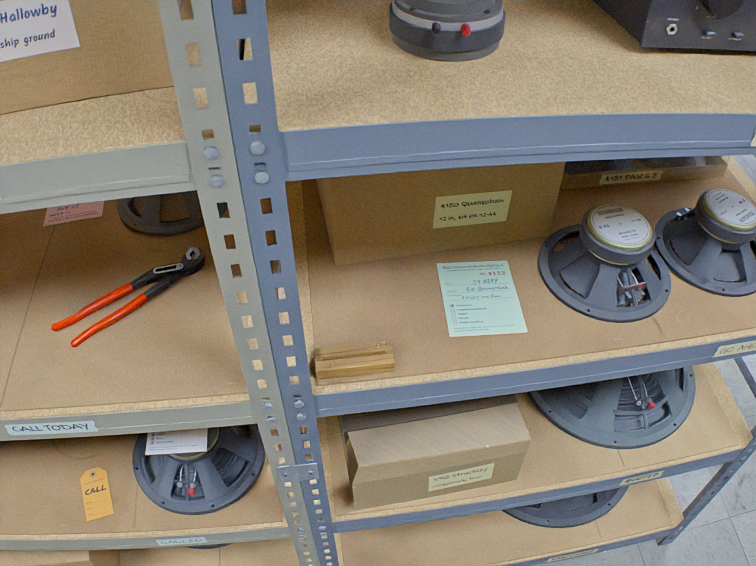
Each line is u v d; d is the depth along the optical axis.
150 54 0.544
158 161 0.517
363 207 0.874
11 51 0.508
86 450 1.151
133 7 0.509
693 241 0.957
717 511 1.594
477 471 1.066
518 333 0.856
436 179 0.866
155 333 0.848
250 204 0.562
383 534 1.455
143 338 0.842
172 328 0.855
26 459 1.127
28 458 1.129
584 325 0.866
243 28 0.444
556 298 0.902
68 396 0.770
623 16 0.654
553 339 0.849
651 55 0.642
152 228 0.990
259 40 0.453
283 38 0.646
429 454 1.008
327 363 0.794
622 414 1.169
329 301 0.894
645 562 1.504
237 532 1.060
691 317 0.877
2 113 0.549
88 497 1.079
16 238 0.986
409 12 0.589
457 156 0.559
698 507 1.402
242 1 0.729
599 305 0.875
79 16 0.503
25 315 0.866
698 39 0.629
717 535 1.543
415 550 1.427
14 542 1.019
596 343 0.844
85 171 0.511
